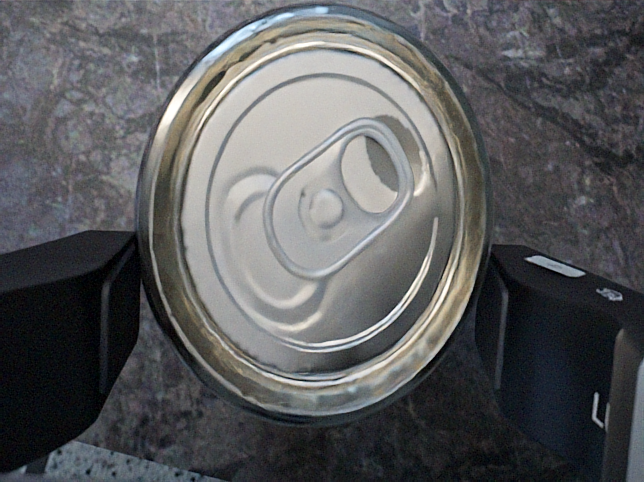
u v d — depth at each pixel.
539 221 0.220
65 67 0.190
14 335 0.095
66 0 0.192
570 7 0.230
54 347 0.100
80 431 0.105
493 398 0.211
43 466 0.181
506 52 0.223
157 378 0.189
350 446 0.199
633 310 0.109
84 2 0.193
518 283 0.118
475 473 0.207
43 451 0.100
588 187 0.225
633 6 0.235
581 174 0.225
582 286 0.118
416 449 0.204
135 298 0.123
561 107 0.225
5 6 0.188
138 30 0.196
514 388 0.119
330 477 0.197
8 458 0.096
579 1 0.231
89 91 0.191
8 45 0.188
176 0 0.199
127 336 0.119
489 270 0.131
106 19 0.194
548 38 0.227
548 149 0.223
